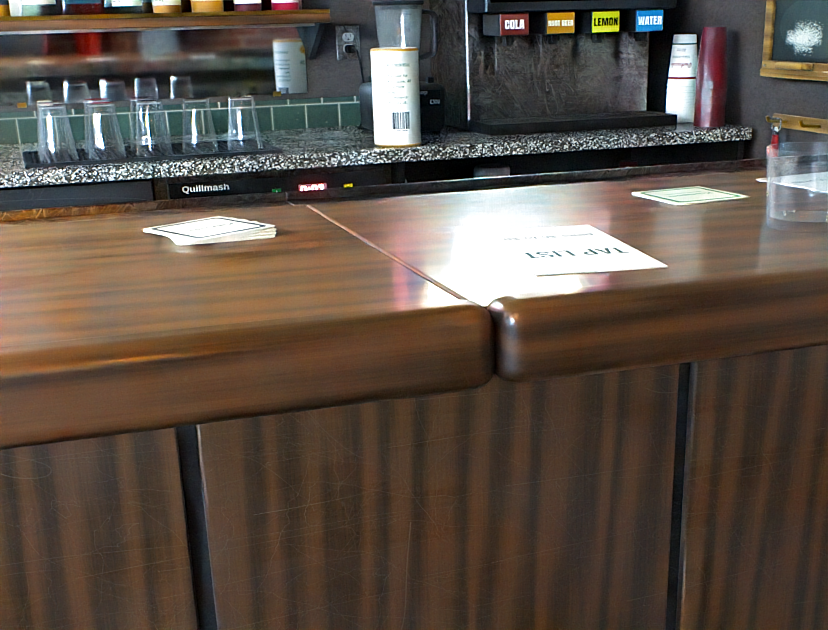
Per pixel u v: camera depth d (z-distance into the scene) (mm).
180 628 1310
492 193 1362
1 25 2953
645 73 3418
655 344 852
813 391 1484
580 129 3225
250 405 768
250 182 2863
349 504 1325
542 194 1347
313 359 771
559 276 941
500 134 3156
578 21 3234
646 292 844
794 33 3001
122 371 732
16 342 788
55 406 726
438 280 937
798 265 907
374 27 3452
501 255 1025
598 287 851
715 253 1013
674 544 1514
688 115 3382
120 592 1272
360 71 3482
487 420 1346
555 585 1457
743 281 869
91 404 733
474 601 1426
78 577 1250
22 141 3237
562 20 3136
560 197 1323
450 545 1387
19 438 727
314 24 3212
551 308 820
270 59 3382
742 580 1554
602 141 3090
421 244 1080
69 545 1234
